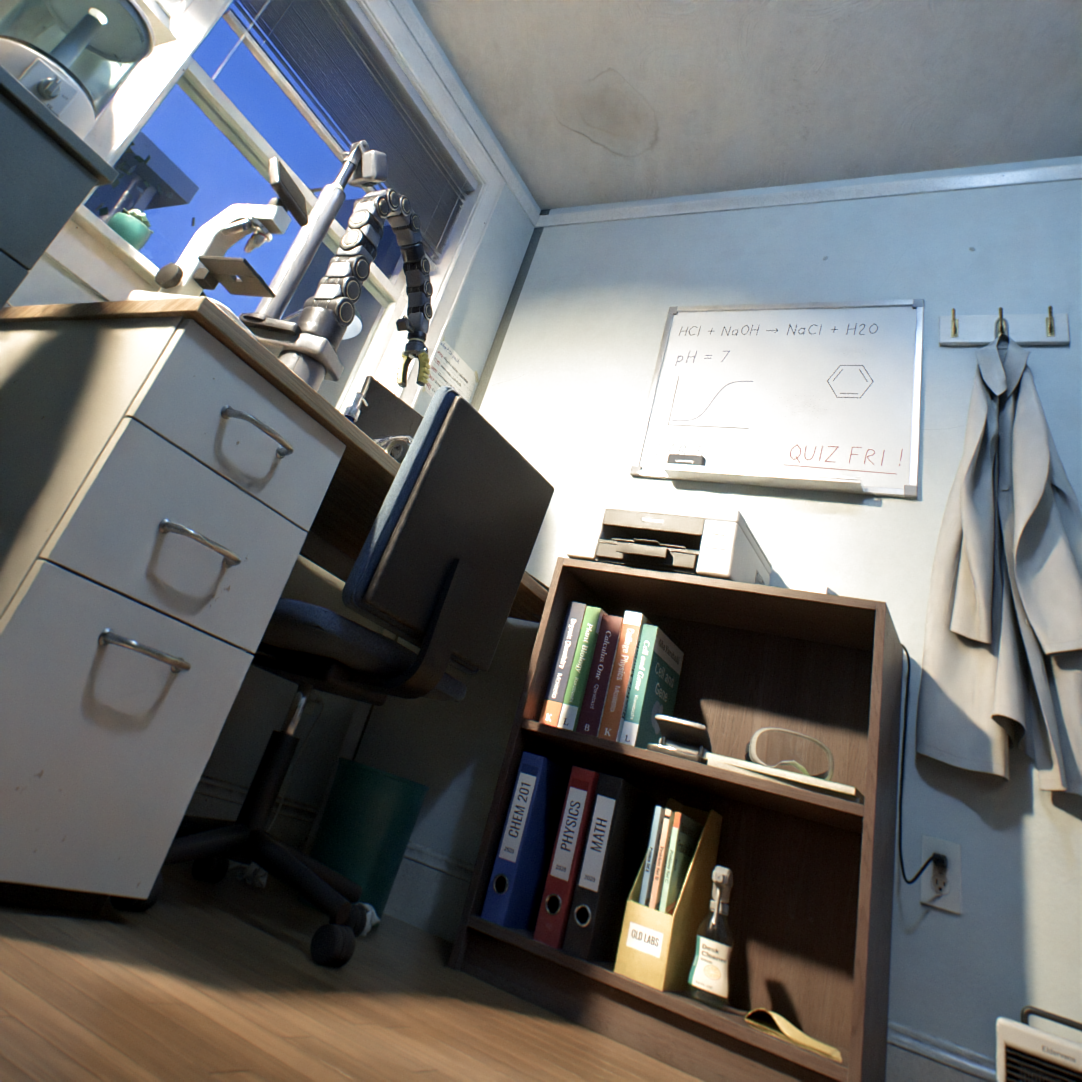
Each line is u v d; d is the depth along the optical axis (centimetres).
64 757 101.4
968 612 178.1
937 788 167.3
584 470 248.7
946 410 212.9
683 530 187.2
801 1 225.5
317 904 129.2
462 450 155.3
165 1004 83.8
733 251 275.4
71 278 164.8
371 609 140.8
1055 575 174.3
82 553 104.1
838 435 220.4
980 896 155.0
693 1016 136.1
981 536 177.9
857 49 232.8
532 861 168.3
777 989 156.2
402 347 260.8
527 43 263.7
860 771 171.2
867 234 256.4
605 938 156.1
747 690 189.5
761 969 159.0
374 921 158.3
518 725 177.2
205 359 120.7
